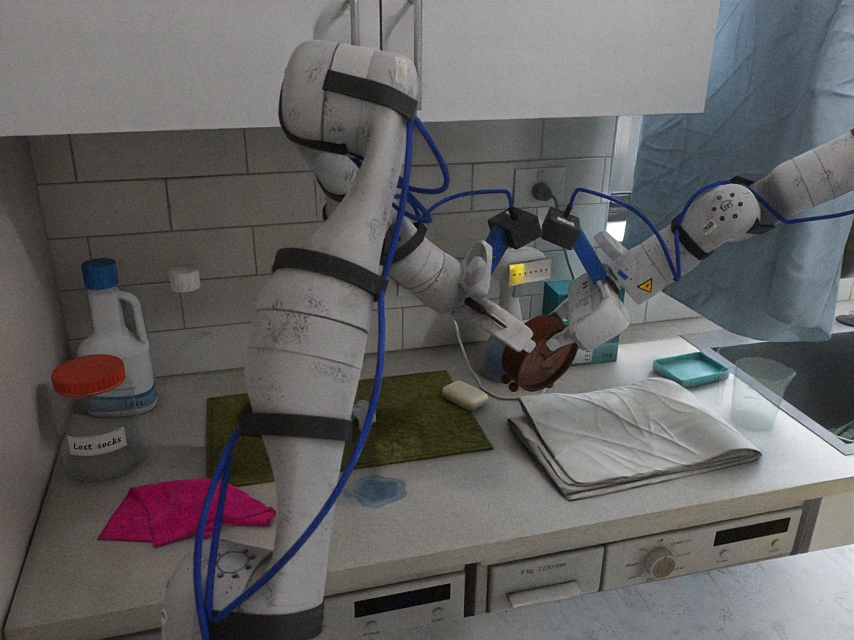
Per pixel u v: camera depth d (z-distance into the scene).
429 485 1.214
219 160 1.410
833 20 1.047
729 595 0.975
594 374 1.576
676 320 1.842
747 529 1.283
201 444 1.318
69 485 1.205
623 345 1.708
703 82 1.250
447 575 1.146
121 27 0.992
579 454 1.264
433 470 1.253
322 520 0.518
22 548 1.054
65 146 1.330
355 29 1.030
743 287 1.348
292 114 0.608
